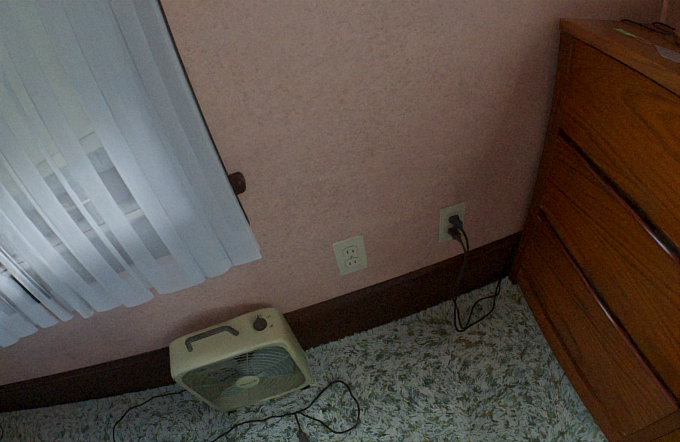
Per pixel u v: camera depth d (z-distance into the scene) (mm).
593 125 493
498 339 921
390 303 955
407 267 892
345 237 757
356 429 823
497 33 503
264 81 483
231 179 559
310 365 980
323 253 773
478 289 1039
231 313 835
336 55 483
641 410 476
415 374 906
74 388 890
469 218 826
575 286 664
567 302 706
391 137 612
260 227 676
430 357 931
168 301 748
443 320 1005
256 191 617
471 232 867
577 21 450
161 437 863
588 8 480
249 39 432
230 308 821
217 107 490
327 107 541
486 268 978
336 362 978
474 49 519
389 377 914
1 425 892
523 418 745
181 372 682
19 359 749
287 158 588
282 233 702
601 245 550
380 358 964
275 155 578
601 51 408
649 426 453
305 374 858
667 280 388
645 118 362
